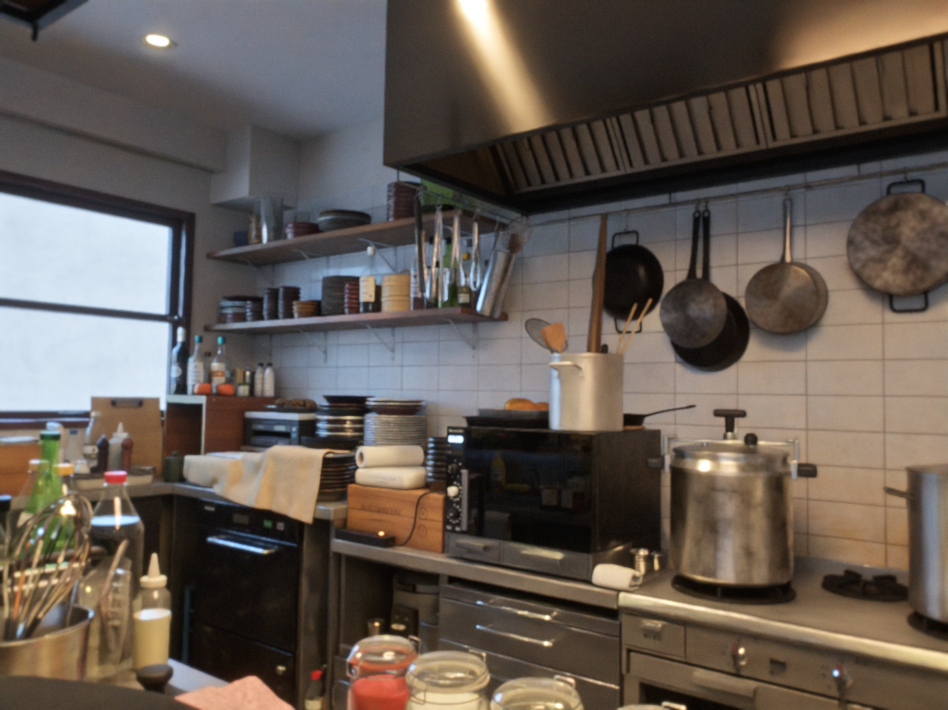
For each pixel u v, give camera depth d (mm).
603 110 1779
